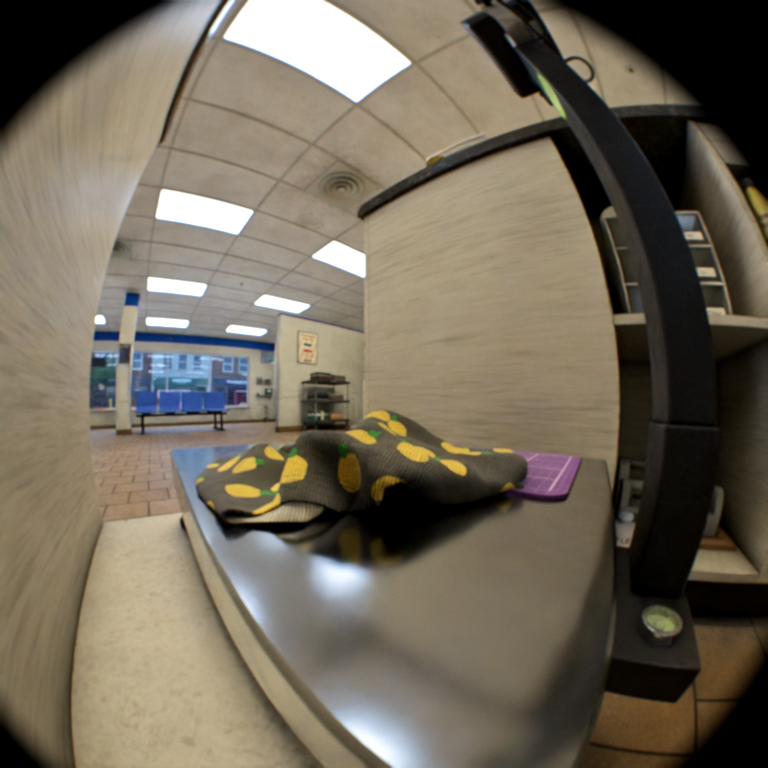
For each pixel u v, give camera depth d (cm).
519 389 45.7
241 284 445.2
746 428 17.6
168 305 482.4
